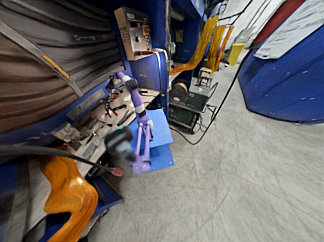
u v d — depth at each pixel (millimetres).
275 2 3668
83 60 557
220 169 1201
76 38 482
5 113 411
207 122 1831
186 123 1600
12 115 438
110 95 634
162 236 774
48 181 478
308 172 1092
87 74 659
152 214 902
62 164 542
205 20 1381
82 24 487
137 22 449
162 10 454
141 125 460
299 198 939
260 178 1035
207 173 1193
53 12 421
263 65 1810
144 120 654
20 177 507
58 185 457
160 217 877
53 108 505
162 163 1347
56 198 420
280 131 1512
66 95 554
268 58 1711
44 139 511
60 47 454
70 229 435
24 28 387
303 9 1752
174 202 985
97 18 531
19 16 382
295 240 791
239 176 1083
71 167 526
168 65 773
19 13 387
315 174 1085
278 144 1337
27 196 439
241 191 963
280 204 897
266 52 1896
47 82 451
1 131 425
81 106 679
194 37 1369
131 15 403
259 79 1768
